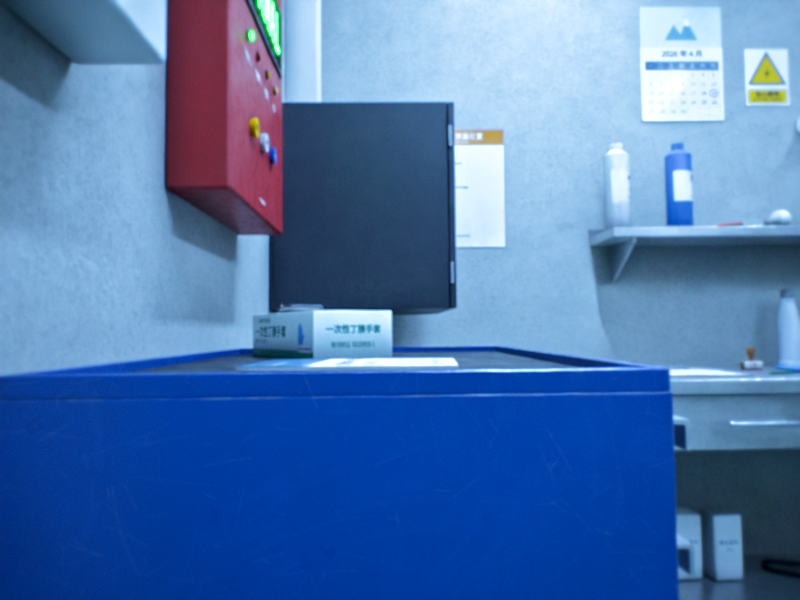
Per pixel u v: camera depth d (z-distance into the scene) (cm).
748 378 169.7
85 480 42.2
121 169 67.9
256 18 96.0
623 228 201.1
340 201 151.3
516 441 43.0
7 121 47.6
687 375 178.2
